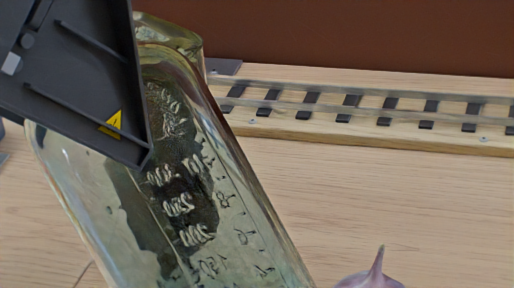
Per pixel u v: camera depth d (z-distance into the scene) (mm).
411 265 796
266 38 1073
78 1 401
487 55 1016
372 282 716
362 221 847
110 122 425
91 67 412
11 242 861
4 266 835
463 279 778
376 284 715
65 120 410
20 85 392
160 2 1084
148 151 440
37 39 392
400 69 1050
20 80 391
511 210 843
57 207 897
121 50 419
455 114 925
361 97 987
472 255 800
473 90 1004
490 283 772
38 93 398
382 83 1030
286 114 972
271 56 1083
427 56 1034
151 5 1089
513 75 1020
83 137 418
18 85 391
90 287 805
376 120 950
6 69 371
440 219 841
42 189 922
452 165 903
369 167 910
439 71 1040
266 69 1072
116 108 426
